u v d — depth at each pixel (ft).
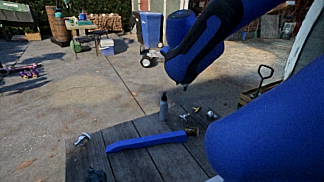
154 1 16.854
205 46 1.046
